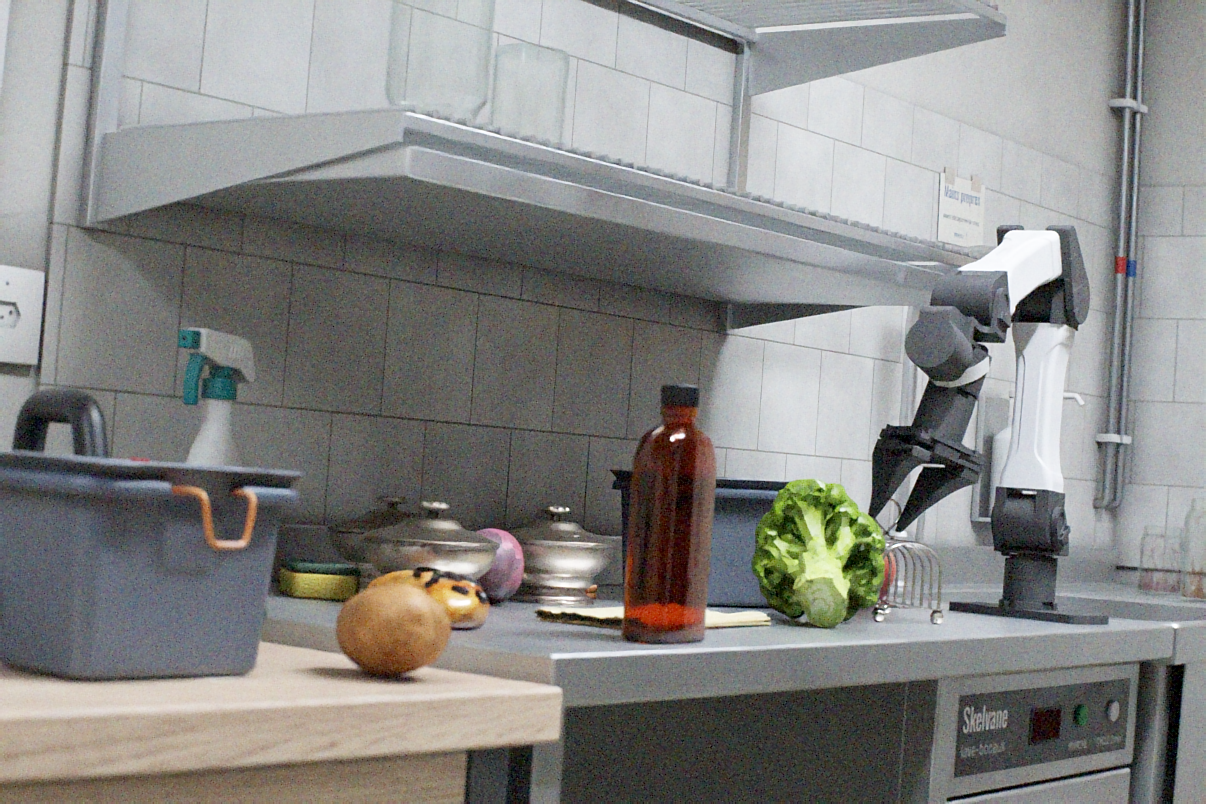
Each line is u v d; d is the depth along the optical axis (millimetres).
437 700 1463
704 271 2455
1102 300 3846
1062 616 2462
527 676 1626
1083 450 3797
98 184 2035
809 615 2119
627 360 2725
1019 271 2411
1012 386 3568
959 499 3431
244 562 1461
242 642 1467
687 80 2814
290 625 1780
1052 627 2369
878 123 3202
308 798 1412
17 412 1992
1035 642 2251
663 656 1720
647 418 2762
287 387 2260
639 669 1695
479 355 2501
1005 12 3539
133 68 2083
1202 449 3820
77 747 1218
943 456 2266
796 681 1878
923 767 2135
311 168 1879
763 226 2467
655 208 2085
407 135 1947
